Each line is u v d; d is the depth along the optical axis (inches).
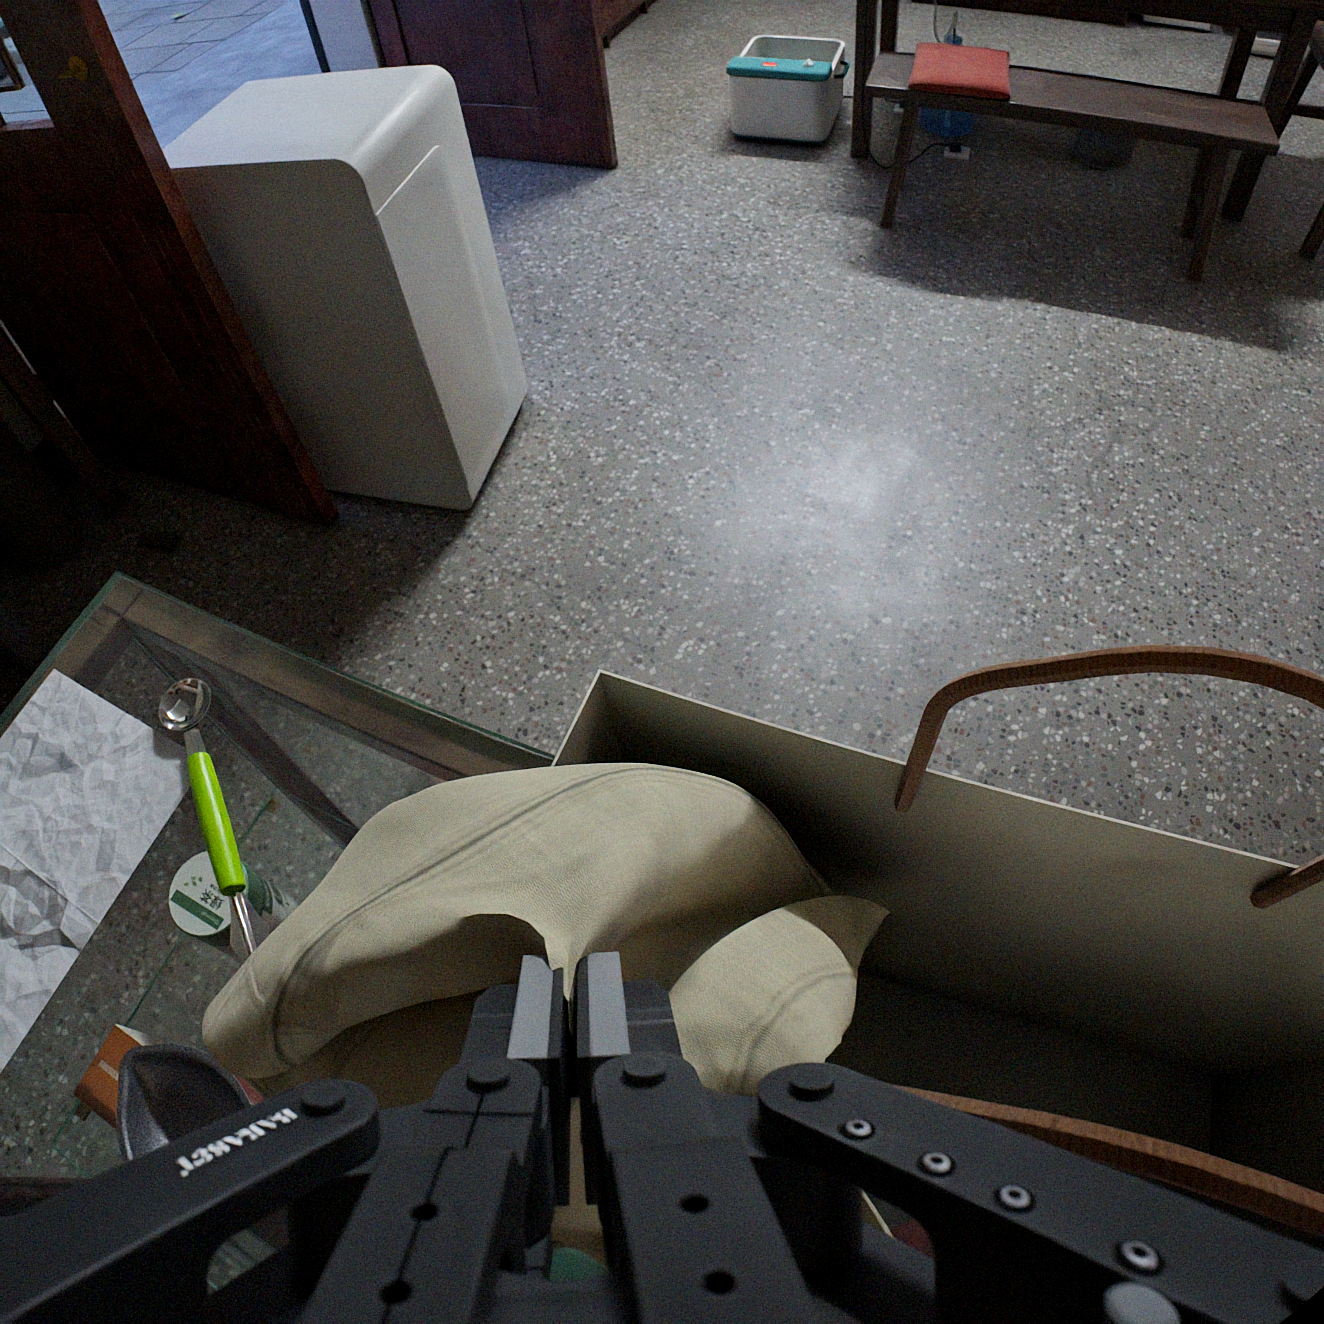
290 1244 2.98
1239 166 87.55
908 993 14.29
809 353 84.51
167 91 176.06
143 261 58.27
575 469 78.17
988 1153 2.62
